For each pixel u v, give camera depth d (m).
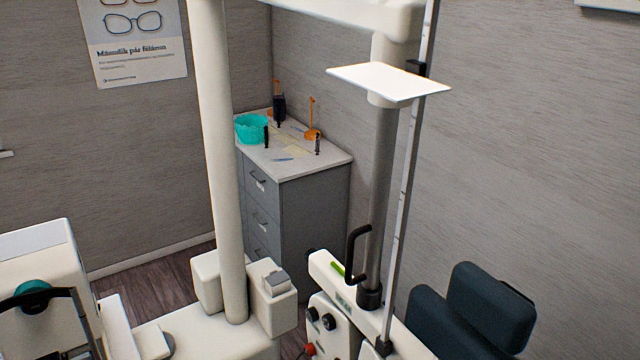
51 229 1.155
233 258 1.430
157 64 2.445
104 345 1.301
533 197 1.476
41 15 2.056
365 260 0.684
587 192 1.316
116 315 1.491
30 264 1.056
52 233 1.140
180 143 2.735
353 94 2.189
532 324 0.951
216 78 1.125
